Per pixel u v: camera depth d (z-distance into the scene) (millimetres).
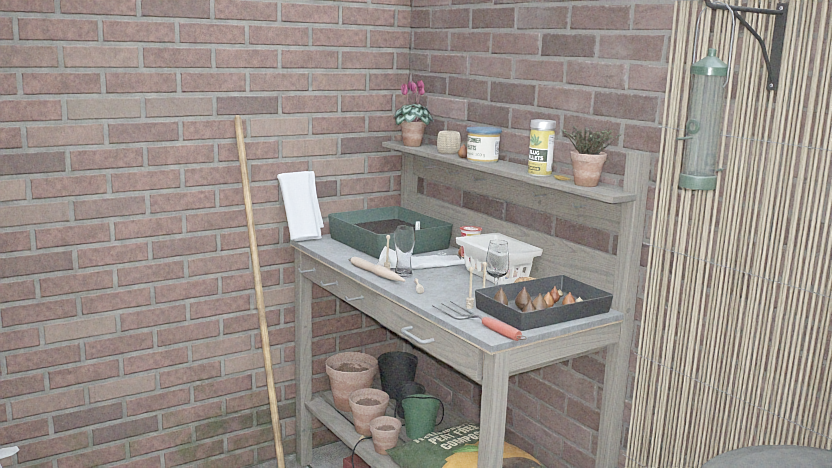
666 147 1883
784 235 1652
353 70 2694
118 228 2359
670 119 1865
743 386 1770
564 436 2328
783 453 1397
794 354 1678
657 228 1932
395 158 2873
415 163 2786
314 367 2874
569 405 2296
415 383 2728
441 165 2653
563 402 2318
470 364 1848
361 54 2698
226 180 2522
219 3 2381
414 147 2639
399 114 2840
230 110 2477
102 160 2289
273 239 2664
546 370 2365
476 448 2236
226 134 2487
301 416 2771
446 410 2741
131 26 2251
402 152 2813
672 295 1921
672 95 1852
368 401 2616
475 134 2411
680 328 1907
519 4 2292
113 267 2376
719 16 1719
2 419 2285
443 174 2649
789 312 1660
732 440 1813
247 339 2692
